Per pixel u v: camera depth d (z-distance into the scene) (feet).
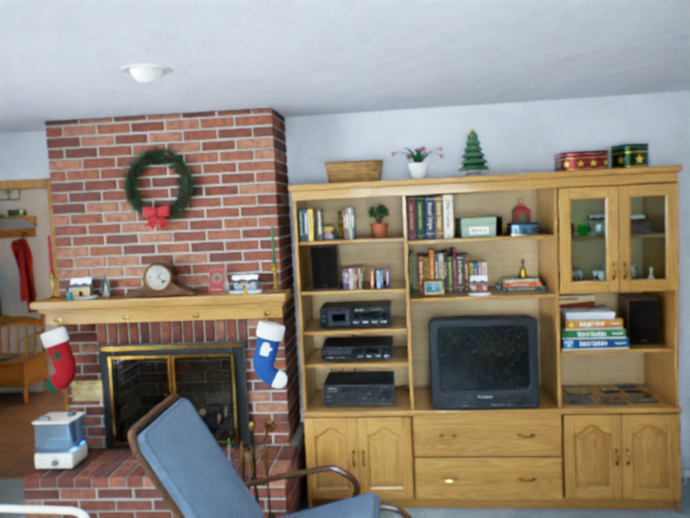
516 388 11.758
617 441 11.633
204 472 8.520
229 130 12.027
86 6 5.893
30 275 21.397
